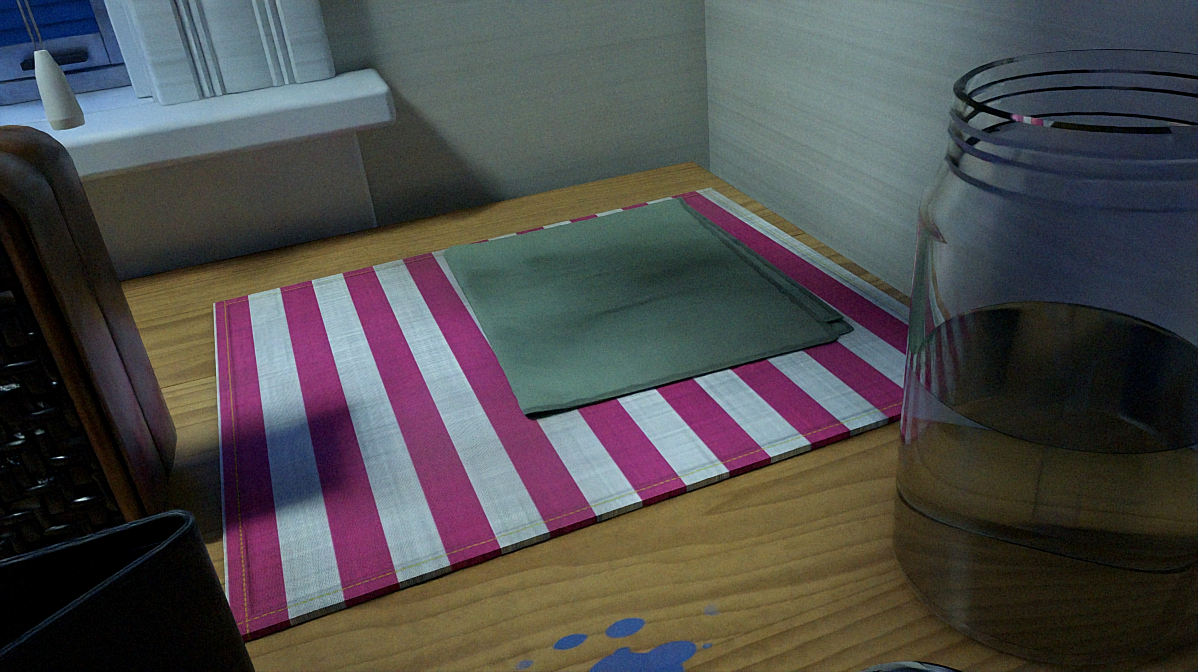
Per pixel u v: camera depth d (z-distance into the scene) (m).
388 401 0.446
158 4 0.568
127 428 0.347
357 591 0.332
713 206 0.633
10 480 0.336
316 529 0.365
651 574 0.332
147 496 0.354
